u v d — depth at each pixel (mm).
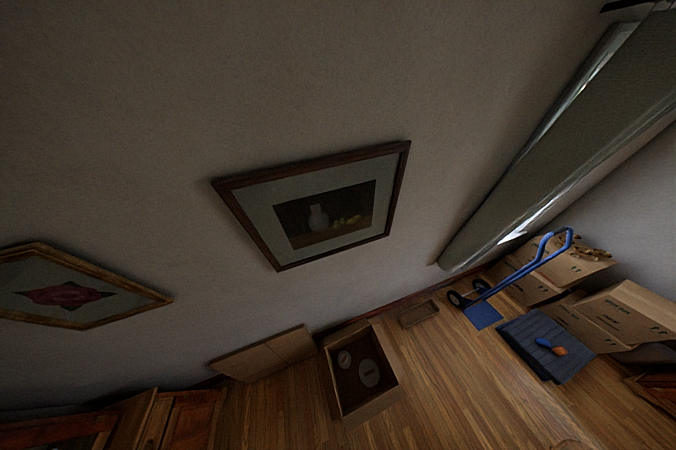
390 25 300
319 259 737
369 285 1172
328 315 1322
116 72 238
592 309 1298
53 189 298
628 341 1186
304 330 1245
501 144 623
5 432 561
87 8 201
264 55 274
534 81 483
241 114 315
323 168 416
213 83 276
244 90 294
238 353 1132
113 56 228
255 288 723
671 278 1159
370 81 348
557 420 1155
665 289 1191
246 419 1293
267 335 1166
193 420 1069
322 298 1047
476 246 955
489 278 1964
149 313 604
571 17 396
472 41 361
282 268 646
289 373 1477
